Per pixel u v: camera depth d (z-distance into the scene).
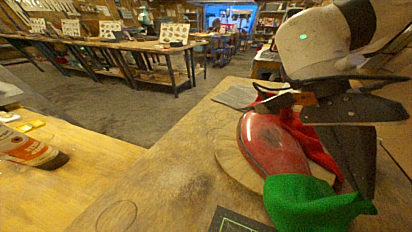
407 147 0.344
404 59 0.451
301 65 0.178
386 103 0.124
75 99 1.987
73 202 0.295
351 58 0.143
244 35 4.699
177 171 0.317
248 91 0.680
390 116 0.121
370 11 0.144
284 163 0.277
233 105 0.565
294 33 0.179
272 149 0.306
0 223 0.261
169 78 1.946
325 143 0.204
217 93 0.670
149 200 0.264
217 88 0.720
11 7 3.168
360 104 0.139
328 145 0.199
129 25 5.794
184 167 0.326
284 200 0.216
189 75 2.172
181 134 0.421
